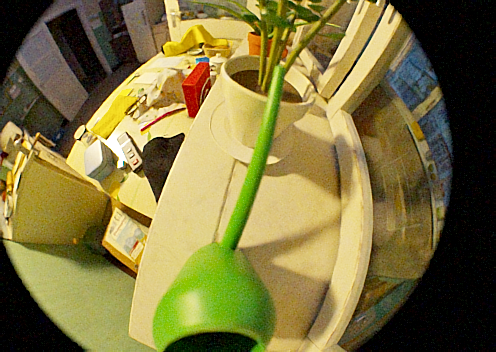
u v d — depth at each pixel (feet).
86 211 2.250
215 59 1.494
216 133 0.682
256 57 0.496
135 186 0.983
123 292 1.347
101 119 1.304
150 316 0.300
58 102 3.294
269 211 0.571
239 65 0.516
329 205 0.574
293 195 0.603
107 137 1.198
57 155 2.378
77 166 1.024
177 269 0.445
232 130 0.664
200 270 0.230
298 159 0.691
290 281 0.414
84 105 5.287
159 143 1.061
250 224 0.546
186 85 0.923
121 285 1.517
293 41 1.650
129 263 1.410
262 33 0.296
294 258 0.467
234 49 2.274
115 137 1.197
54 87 2.689
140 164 1.003
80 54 5.109
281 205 0.582
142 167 1.029
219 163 0.668
